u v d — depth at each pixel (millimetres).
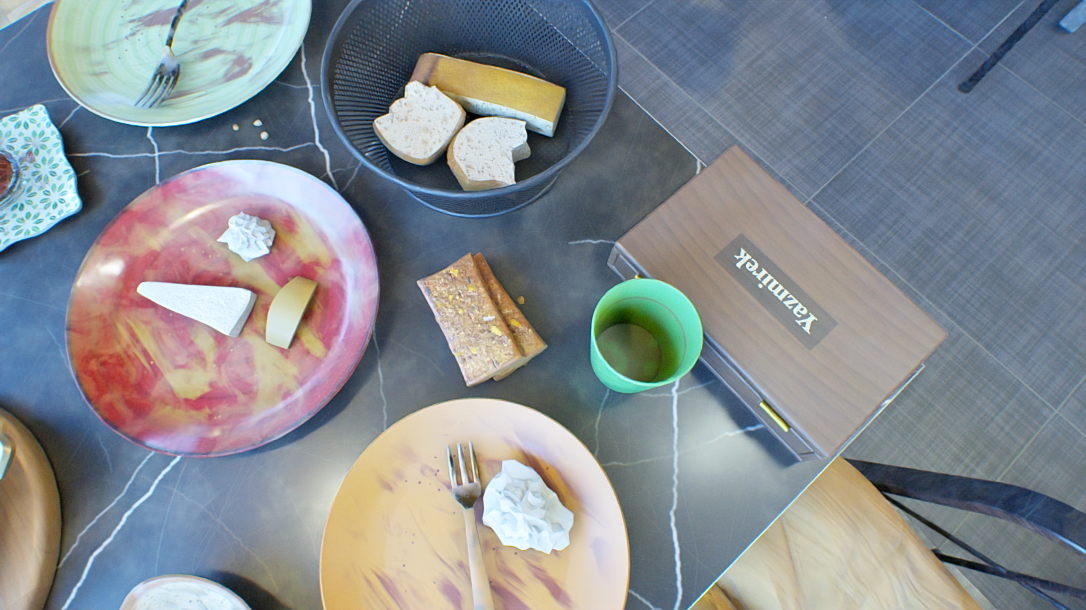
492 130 493
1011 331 1222
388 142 483
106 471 438
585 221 498
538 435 427
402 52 519
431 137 488
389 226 498
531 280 482
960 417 1168
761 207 451
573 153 416
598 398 452
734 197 454
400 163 517
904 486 713
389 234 496
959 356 1207
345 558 403
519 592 404
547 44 556
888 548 642
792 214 449
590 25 468
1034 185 1326
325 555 397
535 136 524
